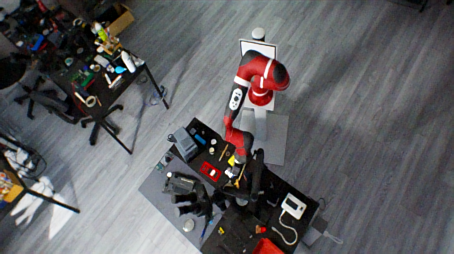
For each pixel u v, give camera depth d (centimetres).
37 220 276.8
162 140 293.9
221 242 165.7
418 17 308.0
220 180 184.0
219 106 300.8
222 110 297.7
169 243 243.1
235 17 361.2
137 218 259.0
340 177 242.6
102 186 281.3
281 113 283.0
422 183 228.2
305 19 337.5
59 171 299.4
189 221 174.6
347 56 300.9
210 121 294.0
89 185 284.6
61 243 261.0
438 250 205.3
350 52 302.6
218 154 193.0
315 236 186.6
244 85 145.3
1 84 306.3
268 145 267.8
